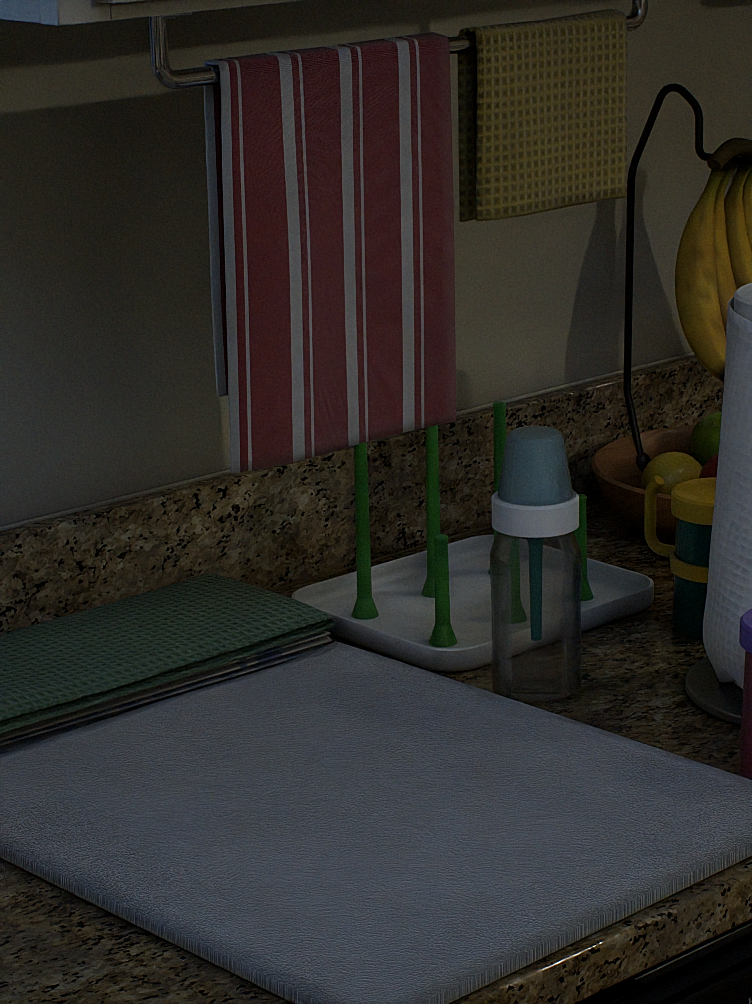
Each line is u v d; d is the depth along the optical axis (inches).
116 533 75.92
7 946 56.72
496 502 69.31
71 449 75.15
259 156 63.46
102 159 73.82
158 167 75.24
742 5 91.37
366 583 77.02
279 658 73.44
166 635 72.50
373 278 67.01
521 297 86.70
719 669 69.52
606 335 89.99
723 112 91.83
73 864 59.92
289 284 64.81
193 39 75.17
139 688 69.87
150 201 75.29
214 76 62.24
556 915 56.64
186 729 68.15
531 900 57.42
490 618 76.95
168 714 69.24
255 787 64.58
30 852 60.65
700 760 66.19
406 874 59.12
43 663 70.53
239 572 79.52
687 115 90.55
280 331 64.96
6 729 67.04
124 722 68.75
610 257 89.32
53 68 72.05
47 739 67.70
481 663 73.12
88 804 63.42
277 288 64.59
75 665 70.32
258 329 64.55
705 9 90.08
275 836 61.56
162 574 77.43
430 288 68.37
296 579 81.21
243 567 79.59
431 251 68.11
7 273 72.39
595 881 58.30
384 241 66.98
